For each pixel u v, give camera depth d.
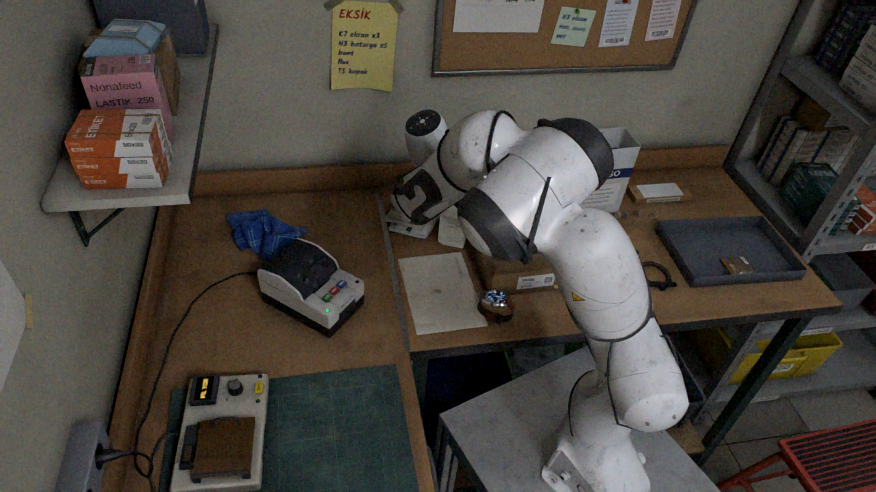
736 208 1.709
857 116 1.414
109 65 0.913
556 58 1.526
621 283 0.754
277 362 1.235
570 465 1.082
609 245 0.726
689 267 1.514
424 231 1.527
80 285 0.989
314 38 1.394
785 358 2.025
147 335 1.232
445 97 1.560
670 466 1.171
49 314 0.872
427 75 1.509
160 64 0.988
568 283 0.767
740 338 1.874
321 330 1.276
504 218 0.739
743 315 1.411
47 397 0.846
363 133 1.589
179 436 1.068
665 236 1.562
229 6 1.313
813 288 1.491
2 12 0.806
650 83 1.643
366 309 1.353
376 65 1.464
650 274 1.492
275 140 1.556
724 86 1.694
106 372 1.071
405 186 1.058
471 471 1.163
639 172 1.810
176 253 1.444
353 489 1.049
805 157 1.738
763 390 2.144
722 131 1.804
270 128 1.531
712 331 2.126
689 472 1.164
